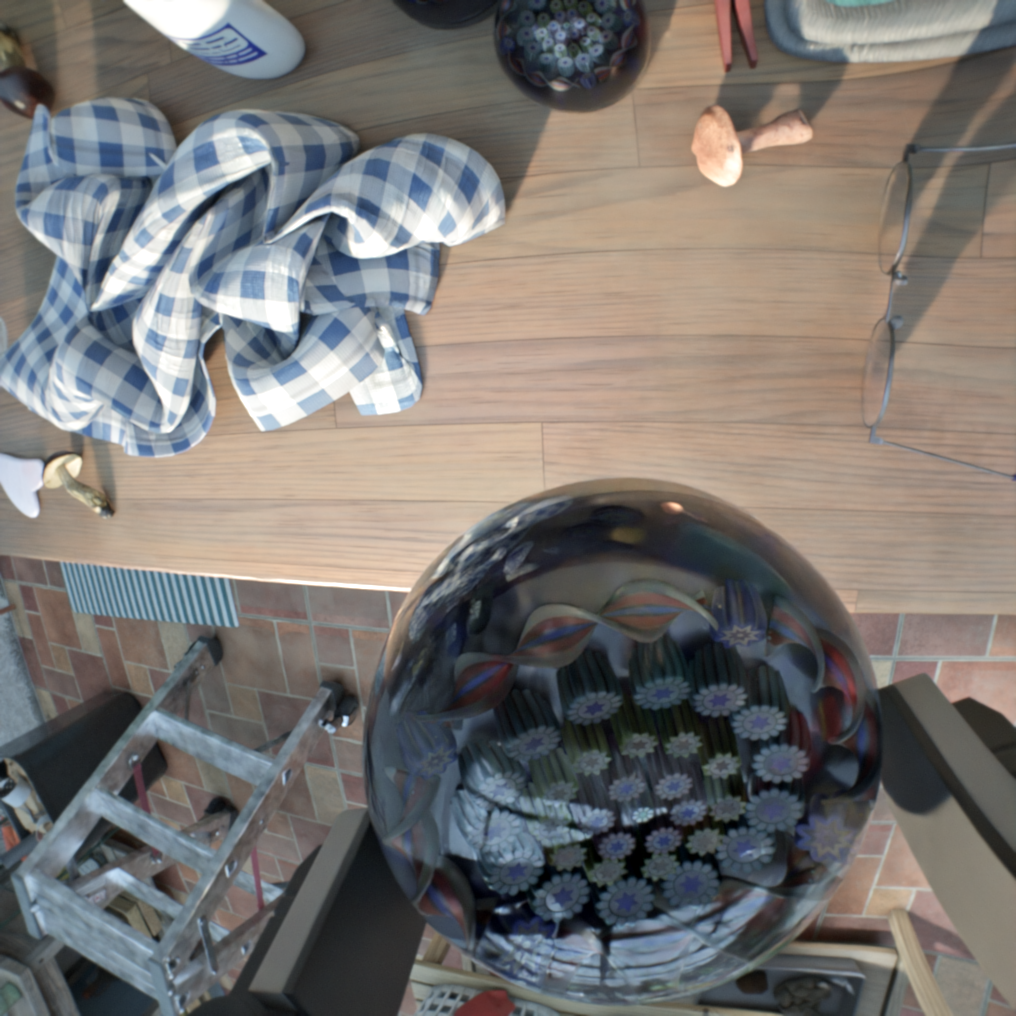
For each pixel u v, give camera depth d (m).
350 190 0.251
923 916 1.285
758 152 0.255
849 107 0.235
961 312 0.245
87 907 1.027
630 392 0.307
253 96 0.316
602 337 0.304
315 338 0.291
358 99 0.301
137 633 1.786
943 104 0.223
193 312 0.304
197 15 0.234
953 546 0.276
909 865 1.260
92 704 1.798
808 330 0.273
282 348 0.338
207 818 1.751
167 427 0.349
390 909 0.083
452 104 0.289
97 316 0.345
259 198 0.301
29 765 1.431
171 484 0.410
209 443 0.390
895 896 1.293
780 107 0.245
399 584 0.376
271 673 1.646
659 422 0.307
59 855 1.139
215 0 0.230
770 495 0.300
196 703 1.785
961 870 0.052
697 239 0.276
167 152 0.320
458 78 0.284
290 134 0.252
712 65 0.247
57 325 0.395
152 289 0.286
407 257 0.307
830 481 0.289
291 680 1.631
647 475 0.316
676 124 0.262
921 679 0.069
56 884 1.054
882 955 1.237
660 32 0.249
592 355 0.308
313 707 1.464
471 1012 1.189
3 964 1.542
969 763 0.054
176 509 0.414
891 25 0.206
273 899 1.438
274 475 0.382
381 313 0.330
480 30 0.272
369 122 0.303
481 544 0.080
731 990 1.397
